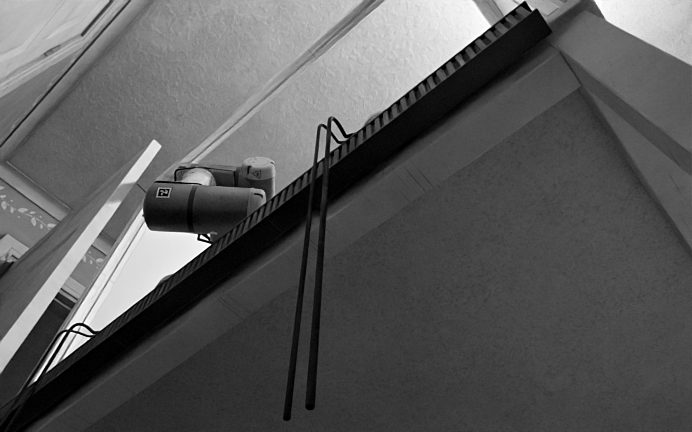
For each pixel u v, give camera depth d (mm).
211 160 2375
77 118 2278
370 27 2089
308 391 282
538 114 558
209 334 712
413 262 711
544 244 696
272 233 658
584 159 636
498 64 553
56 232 1866
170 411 857
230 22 2081
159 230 816
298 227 665
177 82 2199
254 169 996
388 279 726
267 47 2128
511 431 881
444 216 675
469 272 719
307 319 761
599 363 803
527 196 661
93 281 1267
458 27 2090
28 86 1719
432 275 722
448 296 740
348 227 628
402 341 782
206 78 2191
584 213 673
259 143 2333
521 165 640
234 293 678
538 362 802
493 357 797
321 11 2060
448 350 791
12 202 2337
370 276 723
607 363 803
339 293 738
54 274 1247
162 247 1552
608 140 624
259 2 2044
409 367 808
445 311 754
